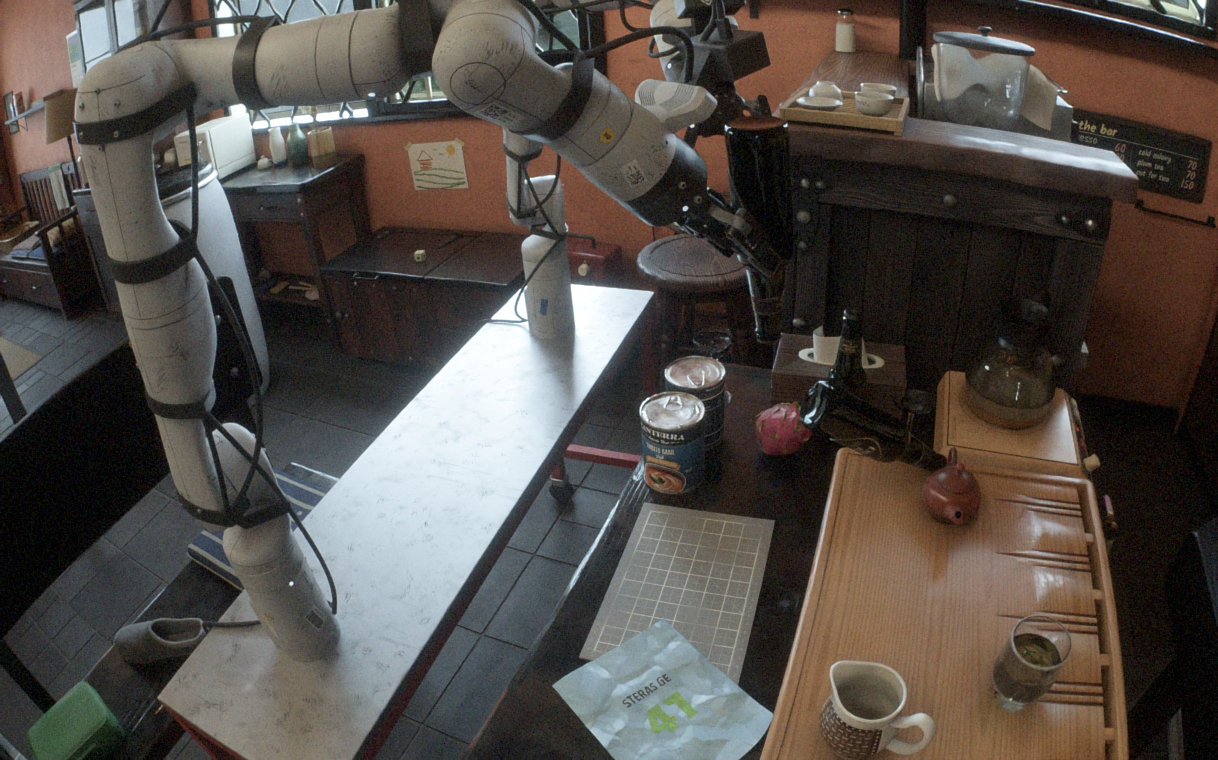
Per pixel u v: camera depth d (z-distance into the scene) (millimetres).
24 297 3841
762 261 642
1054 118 1208
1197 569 632
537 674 744
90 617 1599
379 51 434
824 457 1042
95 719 812
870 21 1891
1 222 3981
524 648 1630
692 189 572
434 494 1090
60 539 944
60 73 3349
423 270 2471
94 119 404
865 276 1181
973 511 791
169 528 1975
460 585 926
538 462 1150
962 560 760
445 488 1102
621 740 665
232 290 1338
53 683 1353
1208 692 510
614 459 1922
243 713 719
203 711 711
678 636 776
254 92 454
